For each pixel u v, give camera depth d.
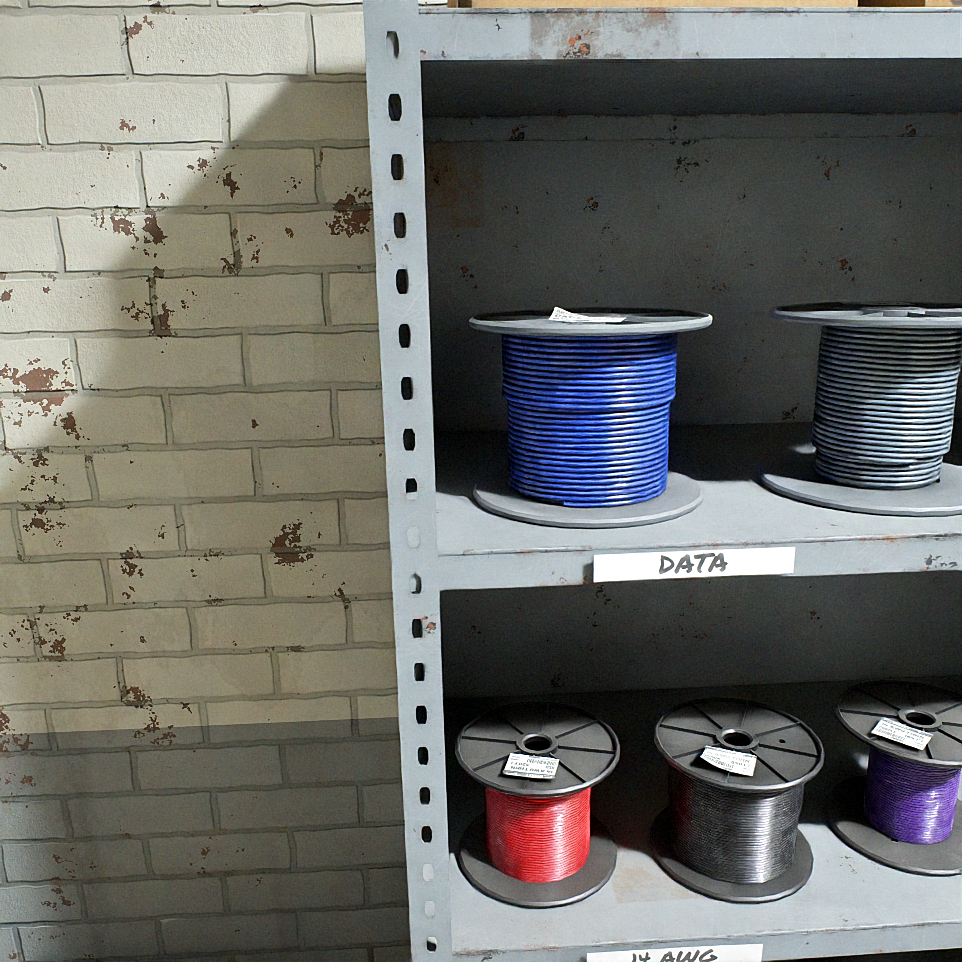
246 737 1.217
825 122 1.018
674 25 0.571
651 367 0.711
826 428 0.789
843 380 0.763
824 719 1.120
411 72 0.566
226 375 1.082
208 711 1.203
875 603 1.193
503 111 0.964
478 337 1.064
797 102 0.937
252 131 1.009
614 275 1.054
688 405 1.102
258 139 1.011
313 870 1.282
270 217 1.035
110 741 1.207
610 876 0.842
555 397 0.711
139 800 1.234
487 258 1.040
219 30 0.978
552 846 0.822
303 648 1.186
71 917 1.280
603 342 0.691
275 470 1.118
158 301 1.053
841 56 0.582
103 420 1.088
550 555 0.665
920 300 1.084
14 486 1.103
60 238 1.027
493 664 1.183
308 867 1.281
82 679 1.180
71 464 1.100
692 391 1.098
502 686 1.193
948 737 0.851
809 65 0.743
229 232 1.037
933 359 0.732
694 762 0.819
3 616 1.149
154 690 1.190
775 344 1.088
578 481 0.728
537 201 1.025
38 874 1.257
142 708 1.196
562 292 1.055
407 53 0.563
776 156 1.027
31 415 1.081
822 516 0.726
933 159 1.039
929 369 0.732
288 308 1.065
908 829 0.870
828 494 0.760
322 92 1.002
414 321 0.609
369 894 1.299
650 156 1.019
